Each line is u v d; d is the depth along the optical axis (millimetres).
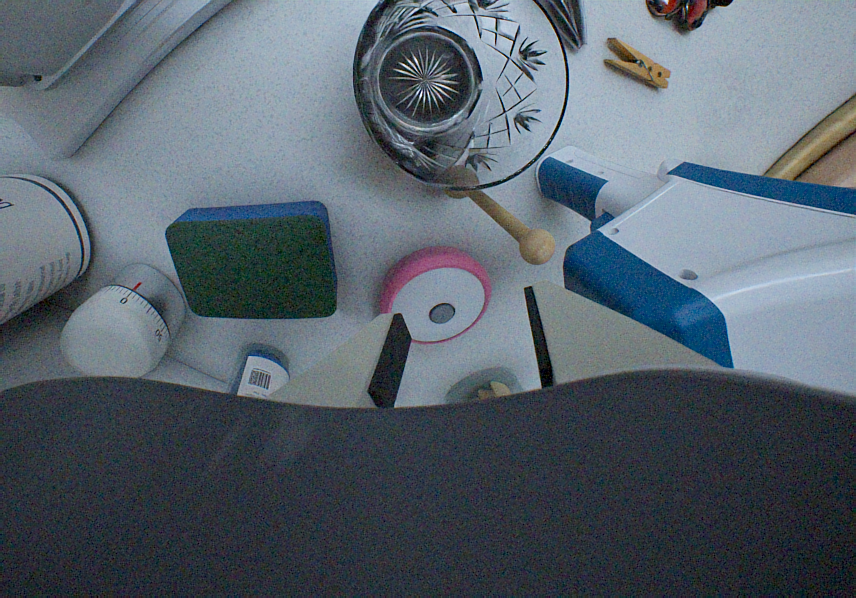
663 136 216
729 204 83
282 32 179
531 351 244
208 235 164
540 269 225
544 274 226
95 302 144
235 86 182
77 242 171
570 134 206
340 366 59
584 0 190
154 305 169
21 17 108
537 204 214
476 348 235
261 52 180
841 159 219
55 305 196
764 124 226
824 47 215
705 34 203
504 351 239
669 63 205
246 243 167
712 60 208
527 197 212
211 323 210
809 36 212
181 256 165
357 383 53
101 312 141
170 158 186
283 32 179
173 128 183
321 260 172
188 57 176
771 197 80
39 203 156
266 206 189
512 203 211
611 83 203
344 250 207
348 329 219
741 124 224
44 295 156
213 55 177
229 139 187
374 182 200
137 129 180
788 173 229
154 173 186
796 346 62
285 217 171
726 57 209
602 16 193
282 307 176
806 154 226
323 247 171
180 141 185
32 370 164
